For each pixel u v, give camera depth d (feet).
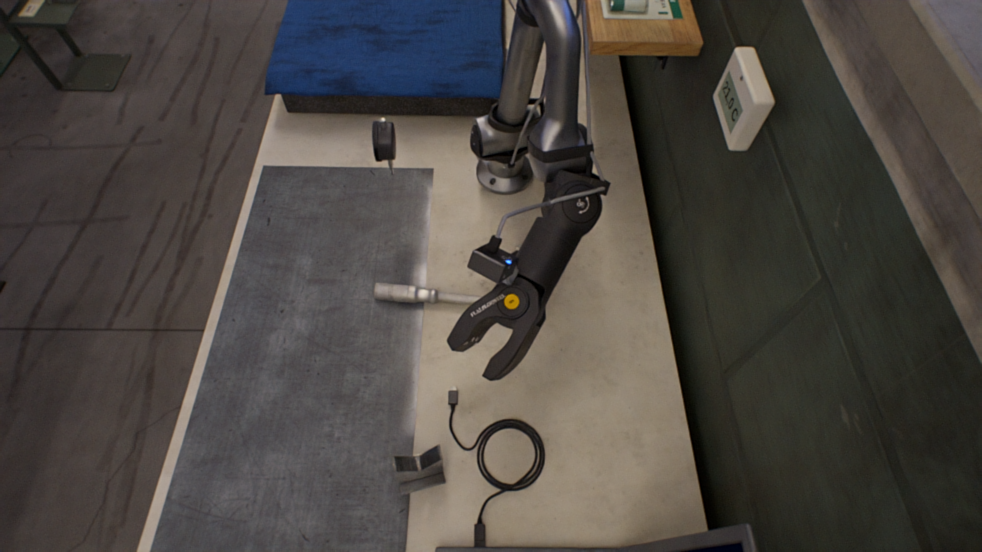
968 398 1.195
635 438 2.540
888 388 1.422
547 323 2.841
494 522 2.343
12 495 5.124
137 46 8.491
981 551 1.165
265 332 2.780
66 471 5.239
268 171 3.338
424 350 2.750
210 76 8.173
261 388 2.627
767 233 2.016
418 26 3.621
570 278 2.986
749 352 2.153
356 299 2.888
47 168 7.183
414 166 3.389
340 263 3.003
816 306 1.726
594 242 3.115
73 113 7.712
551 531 2.329
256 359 2.703
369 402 2.600
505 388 2.654
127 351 5.880
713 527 2.459
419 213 3.193
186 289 6.286
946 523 1.249
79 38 8.557
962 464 1.209
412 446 2.497
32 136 7.470
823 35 1.709
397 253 3.045
